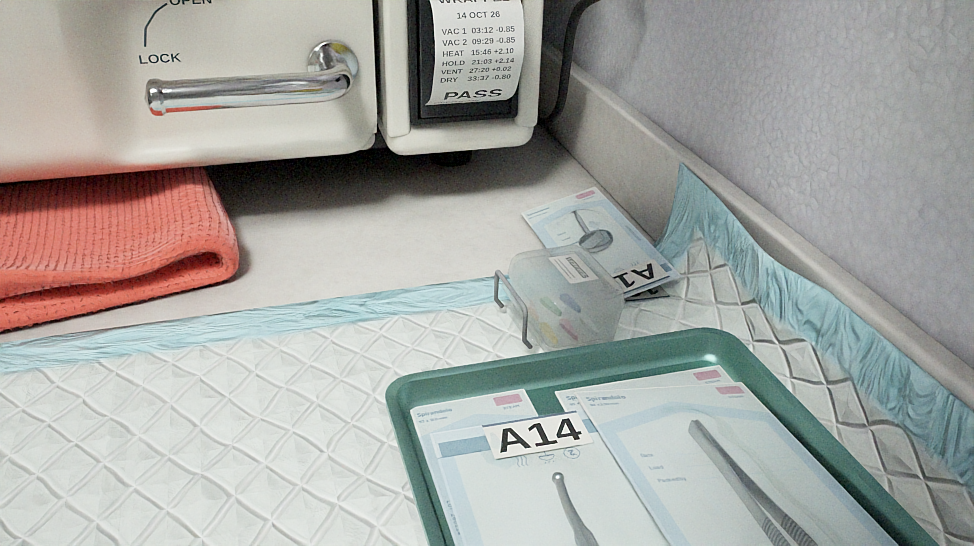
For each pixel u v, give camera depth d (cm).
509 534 30.9
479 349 43.7
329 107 53.2
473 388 39.6
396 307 47.0
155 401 39.2
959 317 32.8
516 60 50.2
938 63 32.3
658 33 54.5
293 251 52.9
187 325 44.9
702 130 50.5
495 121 55.8
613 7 60.7
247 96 46.1
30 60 44.4
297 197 60.0
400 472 35.5
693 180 48.6
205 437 37.1
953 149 32.1
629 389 38.8
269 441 37.0
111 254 47.5
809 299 38.9
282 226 55.9
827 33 38.5
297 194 60.4
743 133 46.2
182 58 49.3
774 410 38.7
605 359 41.3
